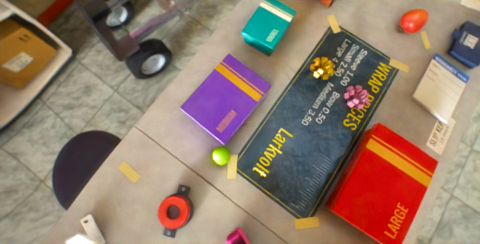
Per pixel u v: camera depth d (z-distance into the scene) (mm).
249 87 531
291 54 619
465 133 1533
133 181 532
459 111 592
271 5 595
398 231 459
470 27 634
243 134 564
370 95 595
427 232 1375
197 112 514
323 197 534
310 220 521
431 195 539
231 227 514
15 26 1249
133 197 524
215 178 538
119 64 1593
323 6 656
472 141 1520
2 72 1308
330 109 584
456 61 627
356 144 565
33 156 1429
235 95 525
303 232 515
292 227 517
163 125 565
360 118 580
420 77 612
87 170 828
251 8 649
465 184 1450
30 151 1436
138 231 507
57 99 1524
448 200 1424
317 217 523
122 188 528
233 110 517
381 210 469
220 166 545
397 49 630
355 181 481
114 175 535
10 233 1326
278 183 538
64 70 1575
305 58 617
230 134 504
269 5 595
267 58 614
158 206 521
